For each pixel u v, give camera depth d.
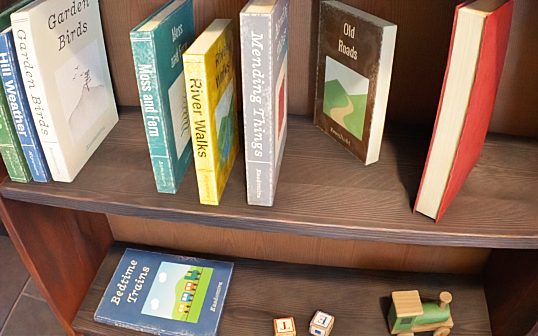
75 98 0.523
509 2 0.394
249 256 0.885
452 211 0.479
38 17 0.411
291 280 0.836
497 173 0.538
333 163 0.560
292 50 0.605
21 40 0.410
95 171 0.550
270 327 0.746
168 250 0.902
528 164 0.555
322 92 0.594
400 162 0.561
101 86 0.591
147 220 0.867
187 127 0.538
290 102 0.657
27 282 0.919
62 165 0.514
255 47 0.380
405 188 0.516
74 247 0.753
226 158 0.519
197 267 0.846
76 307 0.757
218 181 0.488
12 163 0.512
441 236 0.454
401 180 0.529
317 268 0.860
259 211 0.486
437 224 0.463
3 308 0.840
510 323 0.628
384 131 0.625
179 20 0.466
